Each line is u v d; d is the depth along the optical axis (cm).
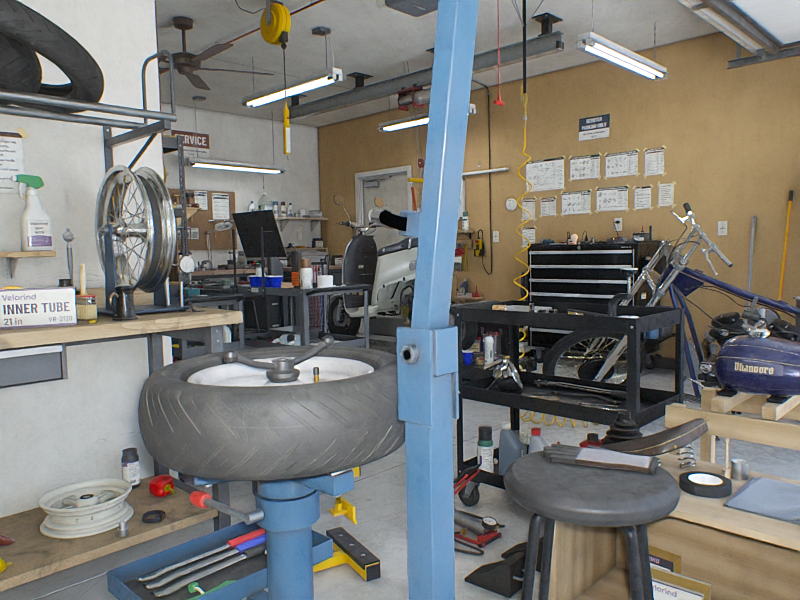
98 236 231.0
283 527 95.4
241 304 370.0
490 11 450.8
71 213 234.3
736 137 501.4
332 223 848.4
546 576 145.8
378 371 90.1
